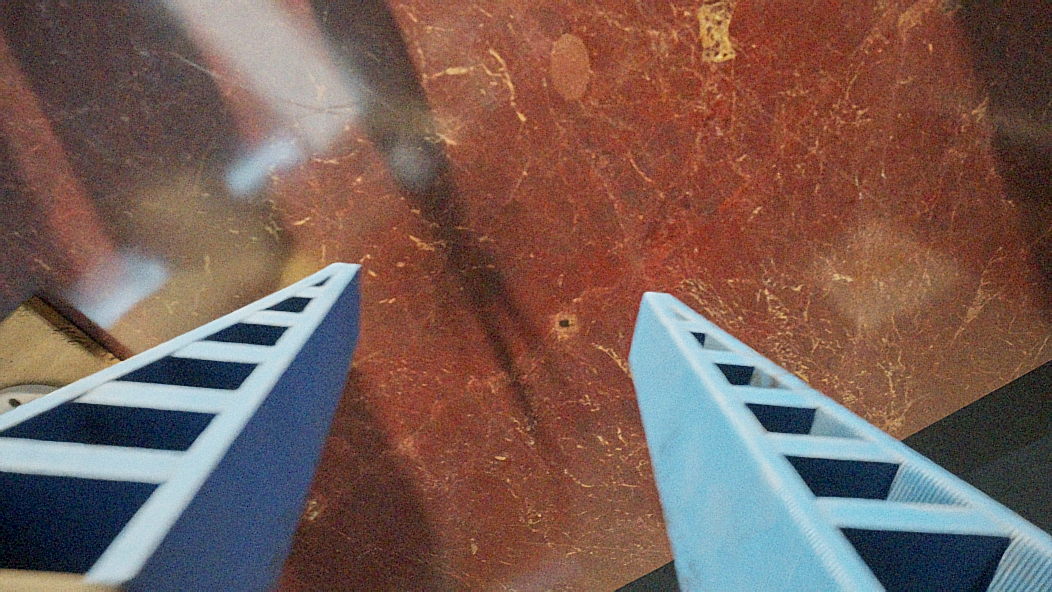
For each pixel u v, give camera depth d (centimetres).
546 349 40.5
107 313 38.4
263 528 5.9
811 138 34.5
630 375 41.7
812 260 38.0
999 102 33.8
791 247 37.6
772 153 34.8
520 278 38.1
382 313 38.9
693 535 6.9
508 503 46.9
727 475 6.2
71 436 5.3
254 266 37.2
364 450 44.1
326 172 34.7
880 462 5.9
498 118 33.5
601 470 45.6
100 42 31.2
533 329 39.8
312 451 7.6
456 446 44.1
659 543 49.4
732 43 32.0
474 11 31.0
